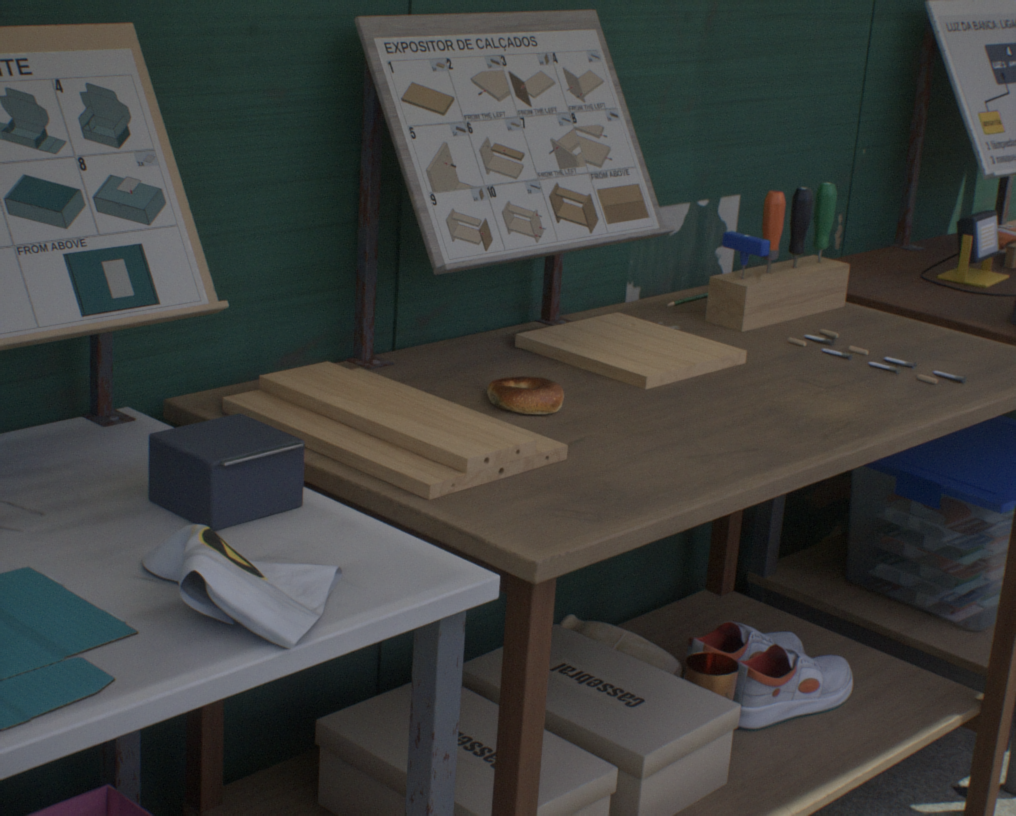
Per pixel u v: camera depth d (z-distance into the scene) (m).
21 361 1.999
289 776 2.378
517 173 2.279
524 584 1.765
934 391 2.373
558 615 2.873
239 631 1.525
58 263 1.789
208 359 2.196
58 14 1.916
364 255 2.278
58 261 1.790
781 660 2.665
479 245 2.199
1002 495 2.915
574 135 2.373
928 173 3.358
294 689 2.467
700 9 2.722
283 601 1.530
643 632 2.892
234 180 2.151
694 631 2.909
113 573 1.624
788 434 2.152
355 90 2.254
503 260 2.204
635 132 2.687
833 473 2.087
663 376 2.313
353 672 2.547
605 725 2.316
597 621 2.721
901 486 3.002
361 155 2.247
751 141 2.912
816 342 2.575
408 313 2.433
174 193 1.908
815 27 2.959
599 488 1.926
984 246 3.010
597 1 2.545
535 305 2.624
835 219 3.163
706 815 2.353
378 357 2.341
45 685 1.401
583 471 1.975
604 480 1.952
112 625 1.513
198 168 2.107
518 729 1.811
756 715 2.585
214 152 2.118
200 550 1.530
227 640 1.507
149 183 1.889
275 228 2.219
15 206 1.772
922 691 2.752
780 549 3.330
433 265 2.145
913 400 2.326
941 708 2.700
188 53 2.053
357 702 2.571
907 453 3.092
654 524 1.844
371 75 2.206
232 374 2.231
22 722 1.344
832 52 3.015
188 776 2.280
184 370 2.173
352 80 2.246
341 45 2.218
